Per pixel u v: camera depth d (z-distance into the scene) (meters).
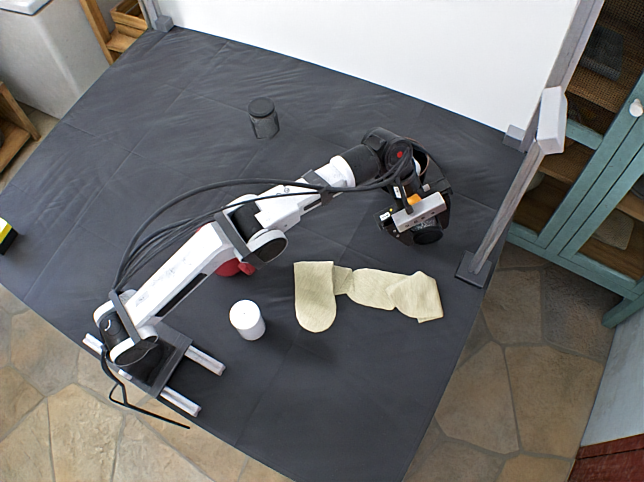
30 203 1.067
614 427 1.249
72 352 1.682
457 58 0.976
